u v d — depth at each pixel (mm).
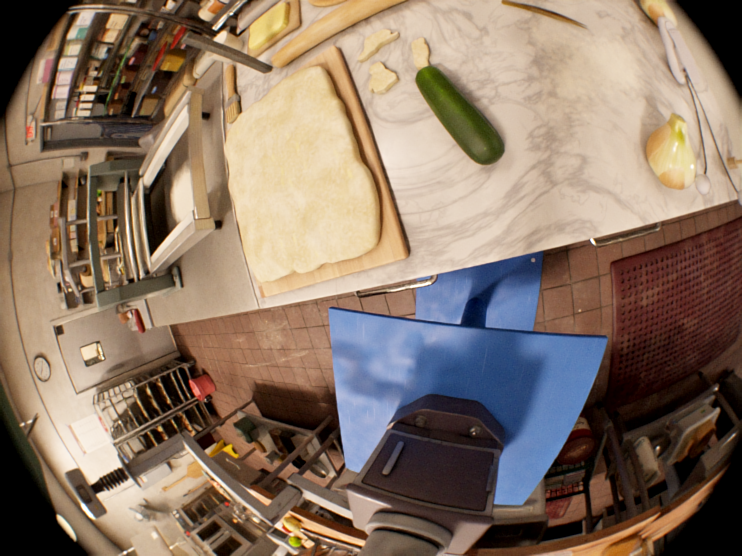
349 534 597
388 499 233
